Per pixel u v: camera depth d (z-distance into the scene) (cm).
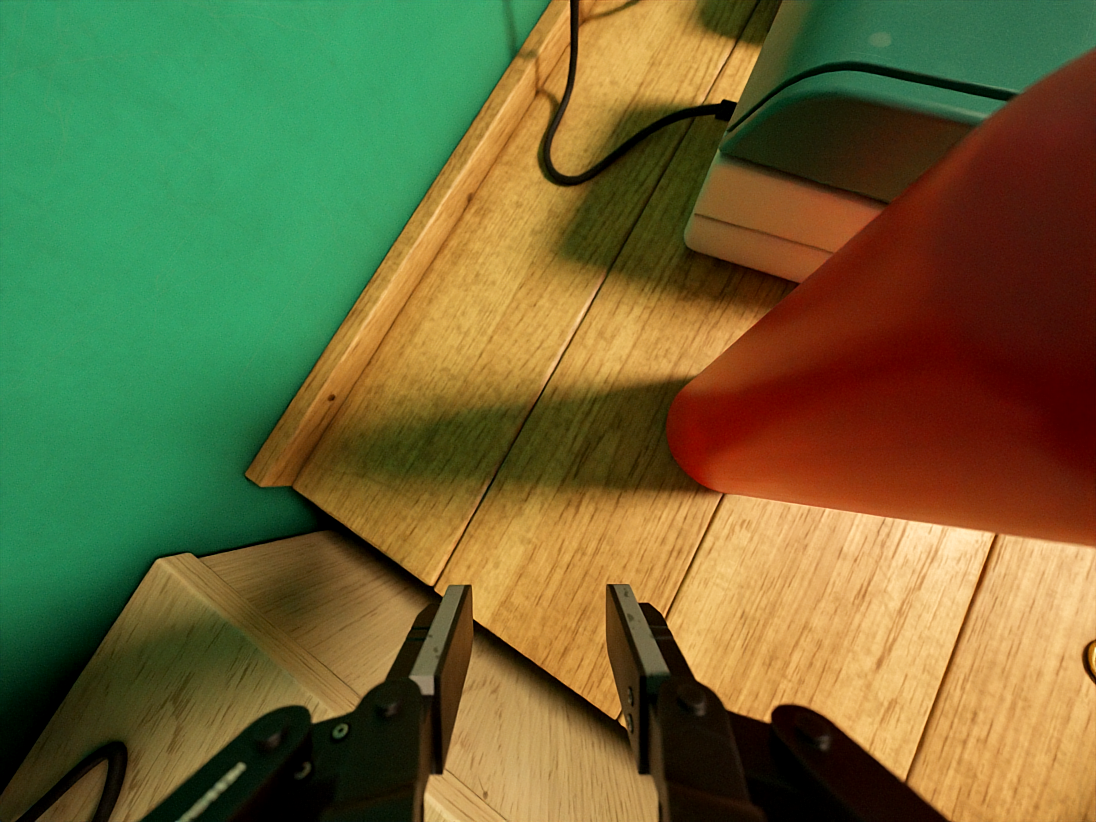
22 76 10.7
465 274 27.1
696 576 20.8
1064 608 18.2
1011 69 12.4
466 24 23.2
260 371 21.7
